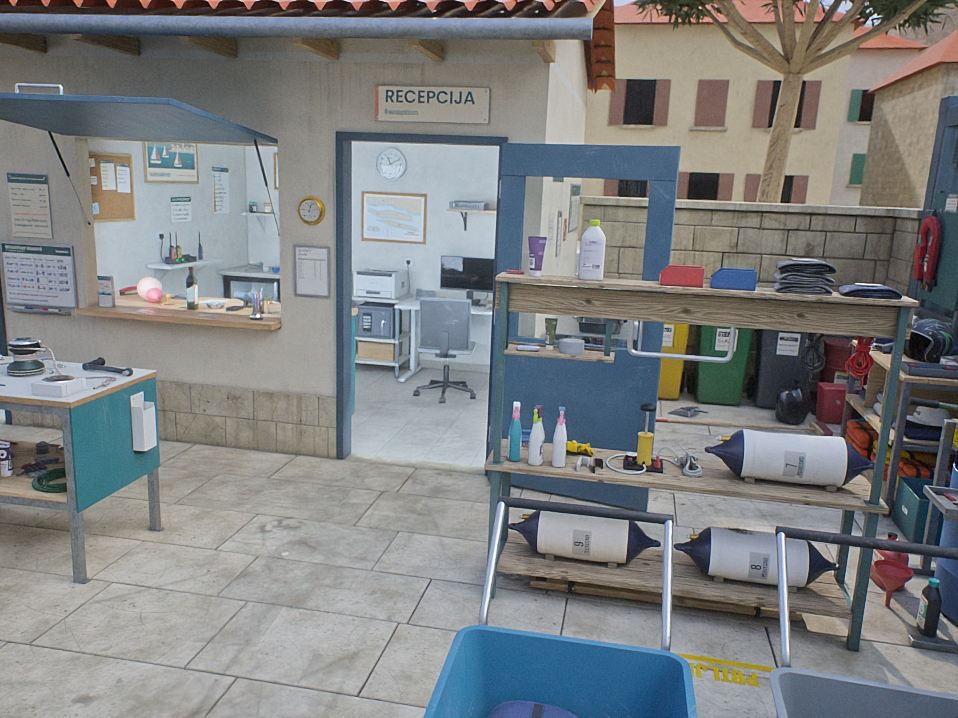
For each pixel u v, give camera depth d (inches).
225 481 188.72
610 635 130.47
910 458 192.82
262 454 207.74
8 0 182.66
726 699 115.54
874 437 207.29
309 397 204.16
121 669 116.99
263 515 170.76
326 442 205.89
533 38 153.24
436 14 173.70
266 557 152.20
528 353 129.75
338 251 194.21
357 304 310.94
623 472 132.85
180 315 204.37
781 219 277.64
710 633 132.42
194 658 120.07
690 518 178.15
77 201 206.40
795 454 127.70
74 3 181.36
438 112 182.97
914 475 182.13
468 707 80.58
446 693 72.30
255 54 189.12
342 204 191.52
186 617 130.98
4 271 214.71
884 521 181.48
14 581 140.47
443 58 180.04
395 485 190.26
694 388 283.45
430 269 302.16
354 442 219.81
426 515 173.84
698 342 274.76
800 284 119.55
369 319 291.04
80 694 111.29
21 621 128.39
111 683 113.80
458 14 172.90
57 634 125.22
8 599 134.68
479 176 291.16
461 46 179.40
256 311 202.99
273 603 136.09
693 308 124.22
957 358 195.41
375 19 157.39
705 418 257.24
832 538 84.78
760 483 131.19
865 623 137.82
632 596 141.21
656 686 78.20
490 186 291.13
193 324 207.28
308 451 207.46
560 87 200.12
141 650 121.73
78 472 136.32
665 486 129.35
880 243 273.30
